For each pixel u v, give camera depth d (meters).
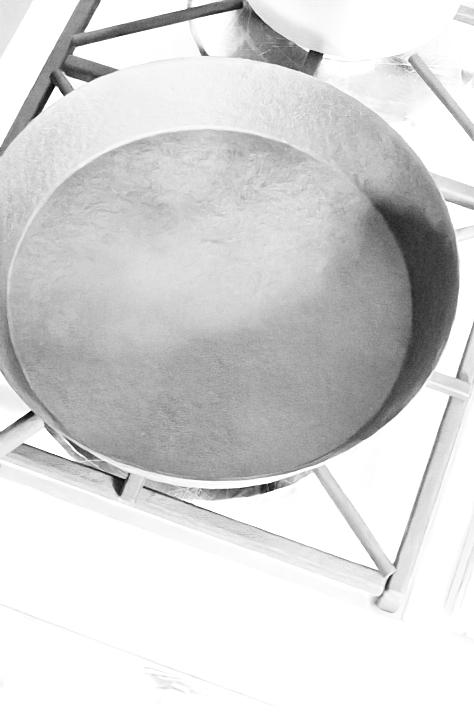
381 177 0.840
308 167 0.861
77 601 0.780
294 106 0.848
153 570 0.789
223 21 0.950
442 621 0.794
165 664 0.799
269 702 0.793
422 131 0.924
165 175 0.854
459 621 0.774
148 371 0.802
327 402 0.800
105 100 0.835
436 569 0.797
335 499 0.785
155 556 0.792
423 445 0.836
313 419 0.796
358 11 0.860
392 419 0.748
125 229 0.838
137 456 0.782
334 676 0.770
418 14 0.874
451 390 0.812
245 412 0.795
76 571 0.786
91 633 0.803
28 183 0.826
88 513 0.800
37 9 0.937
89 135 0.845
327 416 0.797
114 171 0.853
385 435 0.837
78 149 0.845
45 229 0.835
